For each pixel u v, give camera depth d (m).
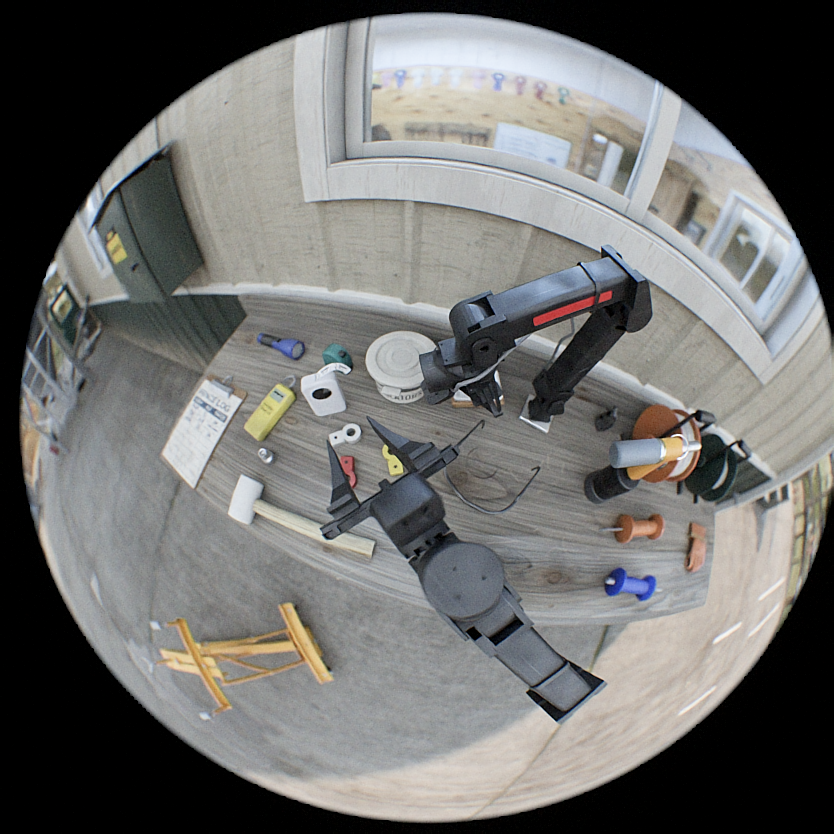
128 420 1.369
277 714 0.573
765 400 0.324
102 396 1.438
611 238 0.314
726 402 0.454
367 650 0.949
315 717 0.633
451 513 0.524
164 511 1.109
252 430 0.541
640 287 0.229
